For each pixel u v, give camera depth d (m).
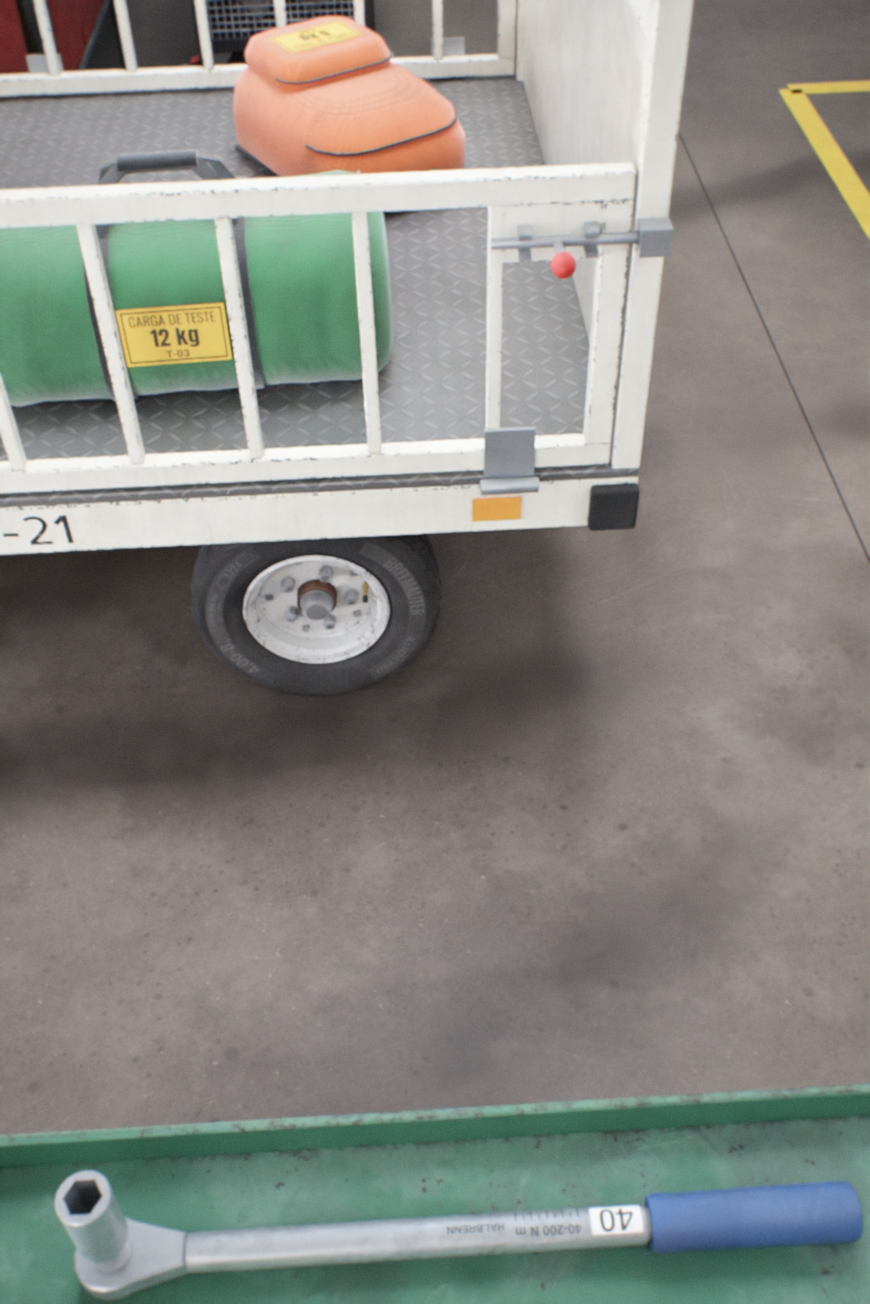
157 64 4.303
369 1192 0.818
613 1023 1.789
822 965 1.845
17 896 1.962
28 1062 1.768
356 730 2.184
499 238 1.535
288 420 1.905
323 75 2.334
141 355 1.841
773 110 3.925
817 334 3.027
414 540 2.034
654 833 2.017
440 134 2.308
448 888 1.953
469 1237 0.771
